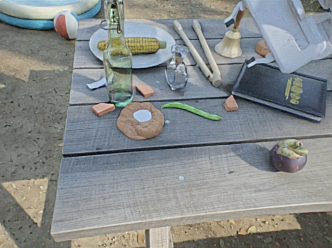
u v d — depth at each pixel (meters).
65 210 0.400
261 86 0.610
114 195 0.421
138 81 0.638
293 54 0.461
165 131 0.527
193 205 0.418
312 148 0.521
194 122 0.551
